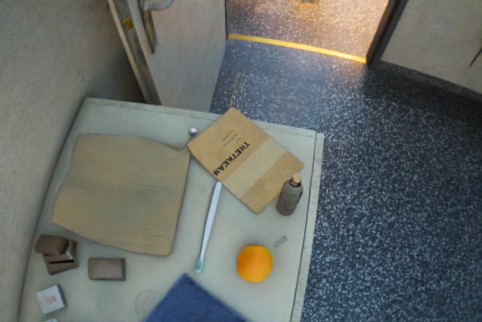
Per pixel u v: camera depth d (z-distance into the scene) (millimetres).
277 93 1815
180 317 535
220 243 605
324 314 1337
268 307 557
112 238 580
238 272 550
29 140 544
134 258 585
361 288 1386
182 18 948
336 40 2021
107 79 837
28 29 454
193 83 1273
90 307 537
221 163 667
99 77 789
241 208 635
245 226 620
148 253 582
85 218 573
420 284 1384
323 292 1381
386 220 1526
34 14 455
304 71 1890
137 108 724
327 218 1528
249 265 529
